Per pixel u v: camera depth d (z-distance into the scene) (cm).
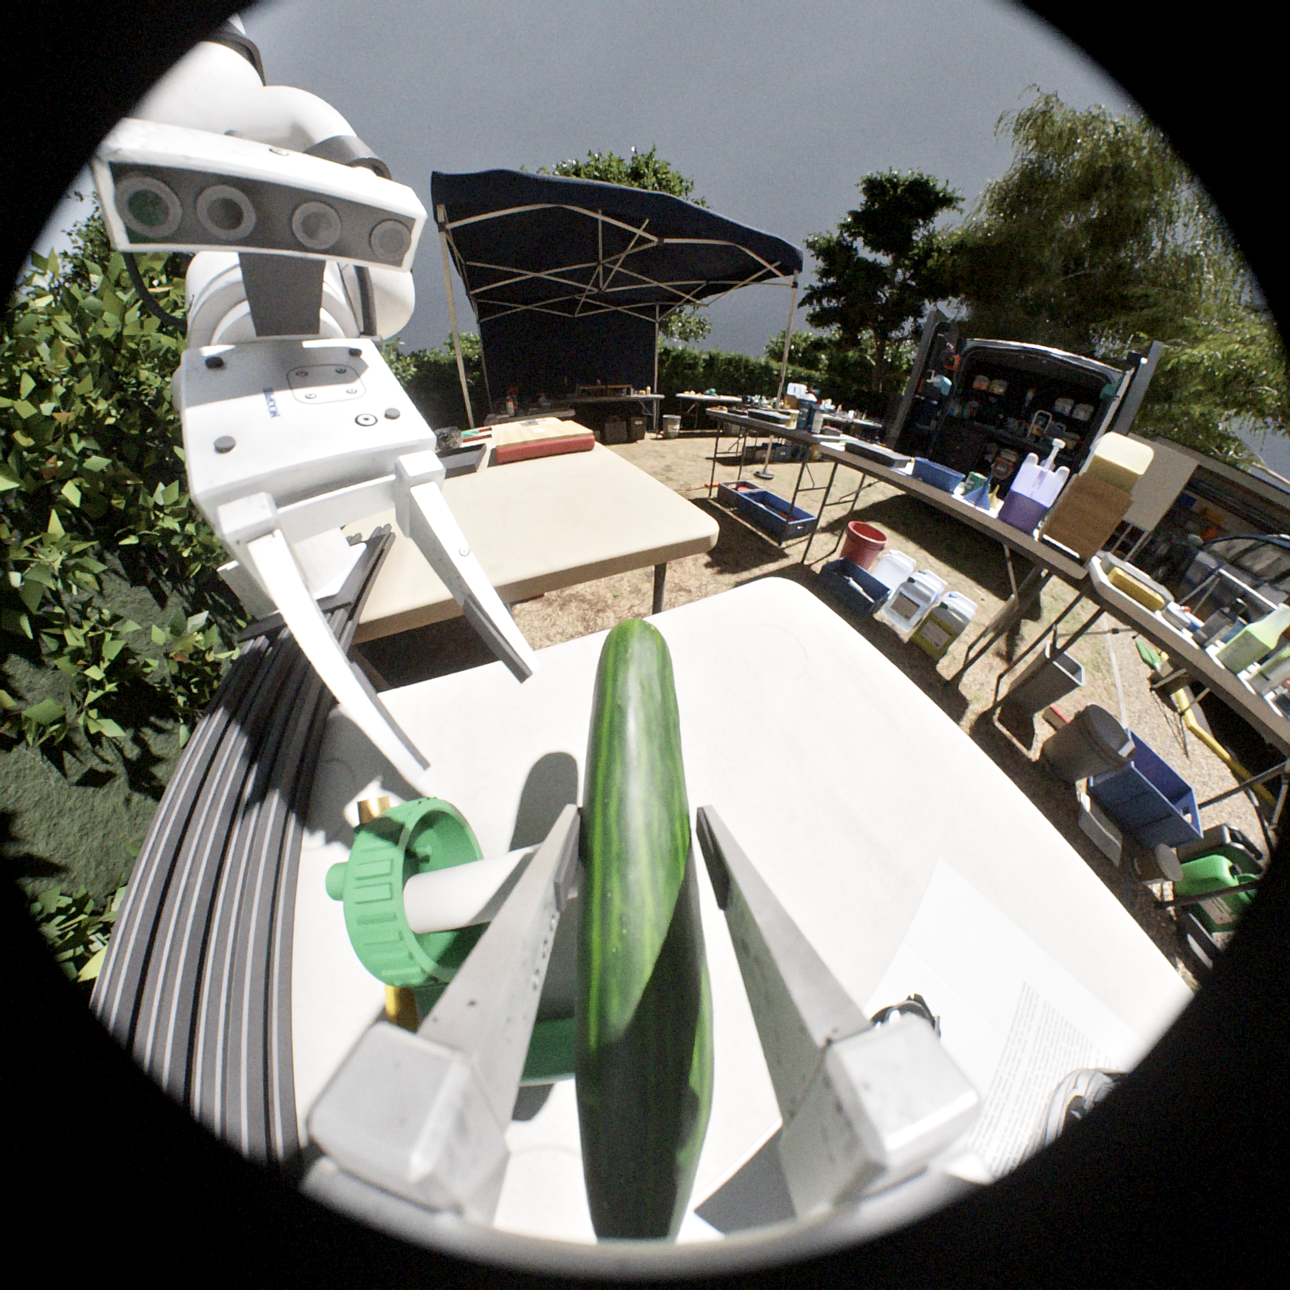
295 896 7.4
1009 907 6.1
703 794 15.7
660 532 42.3
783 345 2442.9
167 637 17.8
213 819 6.9
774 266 193.9
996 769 12.9
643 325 397.7
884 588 132.3
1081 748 42.1
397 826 7.8
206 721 11.4
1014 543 59.5
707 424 588.8
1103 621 106.6
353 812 12.4
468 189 82.5
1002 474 183.3
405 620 29.8
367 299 8.0
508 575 33.9
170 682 16.9
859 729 18.1
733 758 17.5
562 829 6.5
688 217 129.3
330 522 7.2
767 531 200.1
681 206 123.1
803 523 188.0
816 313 932.0
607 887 5.4
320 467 5.7
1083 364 78.5
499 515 48.0
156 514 17.0
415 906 6.9
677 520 45.6
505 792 15.4
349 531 46.5
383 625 28.7
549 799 15.3
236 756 10.4
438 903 7.2
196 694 19.5
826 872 11.2
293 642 20.0
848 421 378.1
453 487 62.9
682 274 272.2
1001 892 7.0
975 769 13.5
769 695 21.2
